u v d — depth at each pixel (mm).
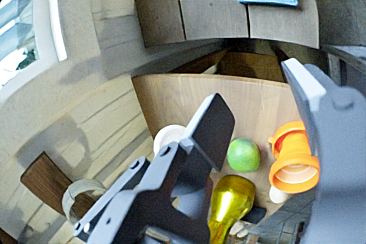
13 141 92
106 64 267
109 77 267
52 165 160
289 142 162
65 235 177
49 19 133
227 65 767
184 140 51
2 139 66
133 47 317
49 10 115
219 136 61
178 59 493
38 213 124
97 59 225
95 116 271
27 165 128
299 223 1581
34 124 135
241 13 169
